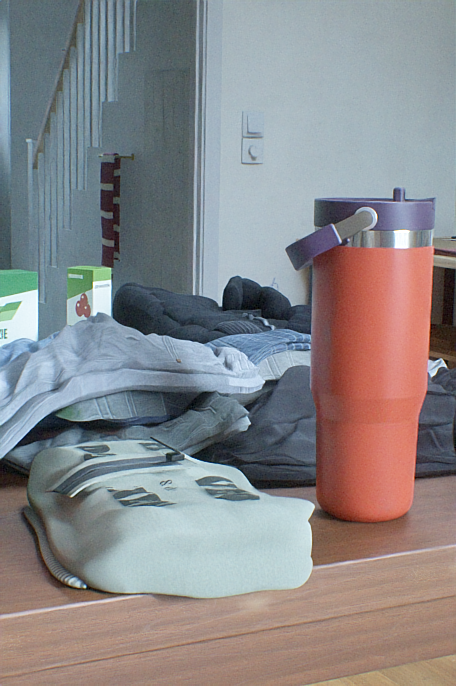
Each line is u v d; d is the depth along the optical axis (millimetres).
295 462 1052
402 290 895
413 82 4510
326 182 4401
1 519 927
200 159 4170
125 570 768
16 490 1007
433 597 885
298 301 4417
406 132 4527
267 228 4317
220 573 777
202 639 801
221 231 4237
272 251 4339
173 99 4831
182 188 4800
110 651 772
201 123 4149
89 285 1631
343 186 4436
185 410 1140
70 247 6008
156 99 4972
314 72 4316
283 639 926
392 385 904
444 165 4625
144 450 956
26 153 7190
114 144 5444
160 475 898
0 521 922
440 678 2496
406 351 904
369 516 925
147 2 5052
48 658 753
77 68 5815
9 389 1063
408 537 902
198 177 4190
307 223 4388
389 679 2487
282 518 794
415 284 900
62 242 6105
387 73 4454
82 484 868
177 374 1079
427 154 4583
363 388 903
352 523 934
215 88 4139
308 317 1578
